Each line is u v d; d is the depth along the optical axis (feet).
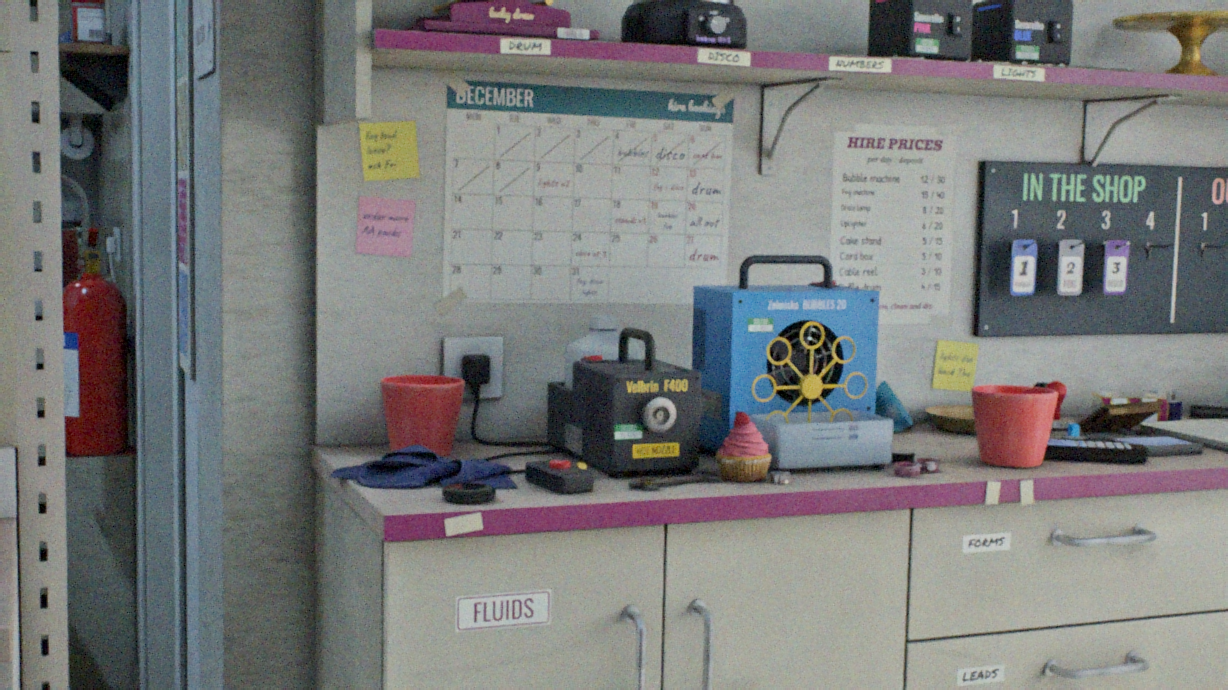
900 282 7.595
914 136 7.539
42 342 5.146
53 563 5.231
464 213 6.772
